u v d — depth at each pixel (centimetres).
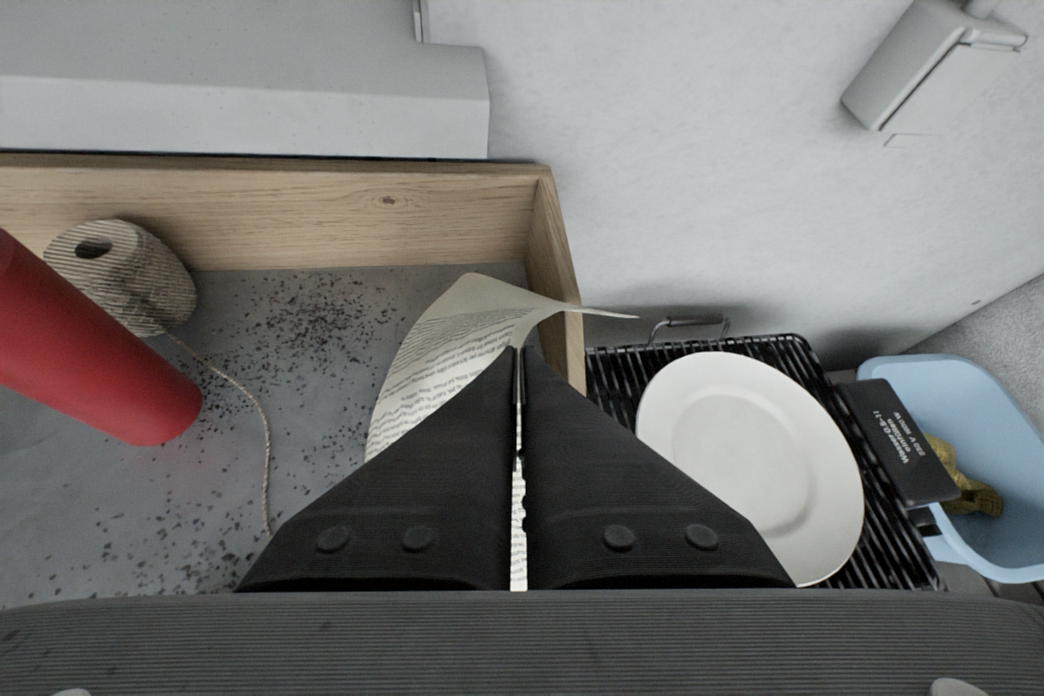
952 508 67.1
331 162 31.1
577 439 8.6
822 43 32.0
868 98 34.0
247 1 26.1
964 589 64.2
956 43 28.9
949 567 65.6
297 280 37.3
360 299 37.2
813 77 34.3
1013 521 66.5
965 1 31.1
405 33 27.5
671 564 5.5
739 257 54.0
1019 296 76.3
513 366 13.9
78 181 28.0
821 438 43.8
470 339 19.2
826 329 78.1
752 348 53.3
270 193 31.1
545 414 9.9
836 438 43.7
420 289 38.7
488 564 5.8
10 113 23.0
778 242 52.6
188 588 25.0
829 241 54.3
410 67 26.6
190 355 32.4
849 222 51.5
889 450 45.7
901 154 43.2
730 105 35.2
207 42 24.5
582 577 5.4
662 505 6.6
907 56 31.0
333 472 29.5
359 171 31.0
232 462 28.9
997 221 56.7
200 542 26.3
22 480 26.6
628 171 39.3
